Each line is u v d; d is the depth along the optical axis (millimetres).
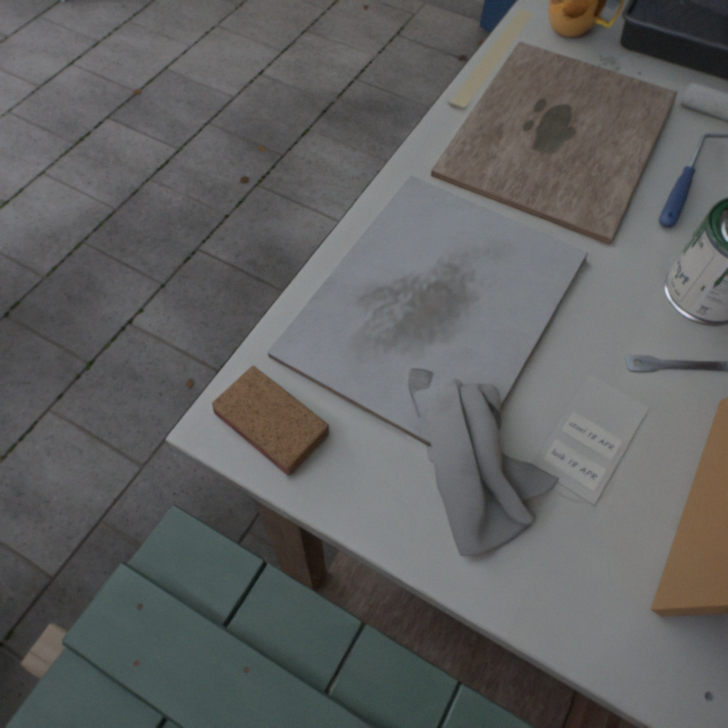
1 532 1449
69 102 2186
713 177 921
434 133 959
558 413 727
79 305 1765
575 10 1025
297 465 682
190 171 2031
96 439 1572
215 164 2048
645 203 893
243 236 1899
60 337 1712
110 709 607
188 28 2408
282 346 752
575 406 730
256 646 638
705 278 742
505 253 827
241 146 2091
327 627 647
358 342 756
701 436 716
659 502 677
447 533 656
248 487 678
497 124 953
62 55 2314
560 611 620
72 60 2300
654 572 640
